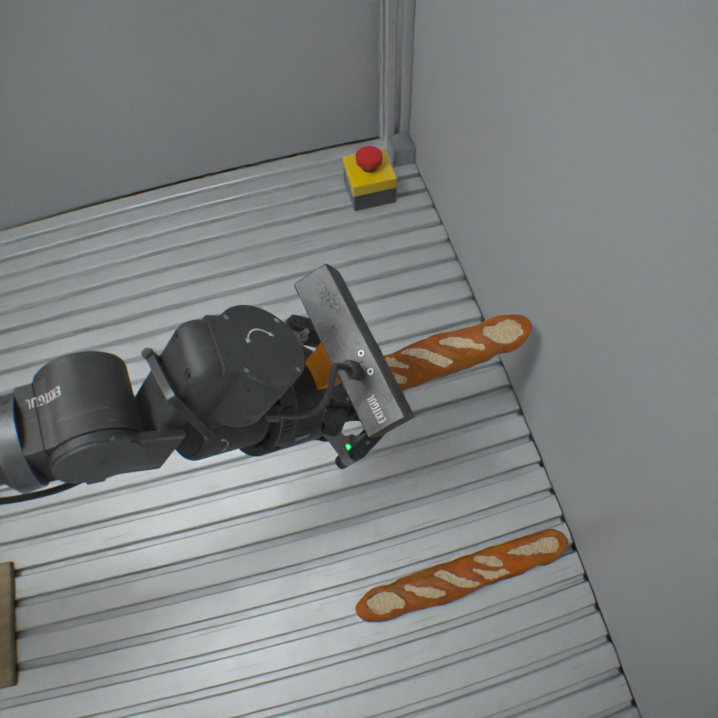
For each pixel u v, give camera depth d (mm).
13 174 719
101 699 500
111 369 282
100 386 270
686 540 360
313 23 661
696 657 372
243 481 611
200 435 317
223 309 720
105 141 724
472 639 529
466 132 594
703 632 358
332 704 501
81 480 278
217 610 544
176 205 810
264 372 285
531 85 422
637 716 488
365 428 345
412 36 676
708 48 239
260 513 605
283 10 634
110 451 265
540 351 551
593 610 549
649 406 374
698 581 354
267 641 540
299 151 854
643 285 348
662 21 263
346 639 531
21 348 706
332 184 823
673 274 314
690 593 366
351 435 422
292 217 795
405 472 620
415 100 751
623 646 499
